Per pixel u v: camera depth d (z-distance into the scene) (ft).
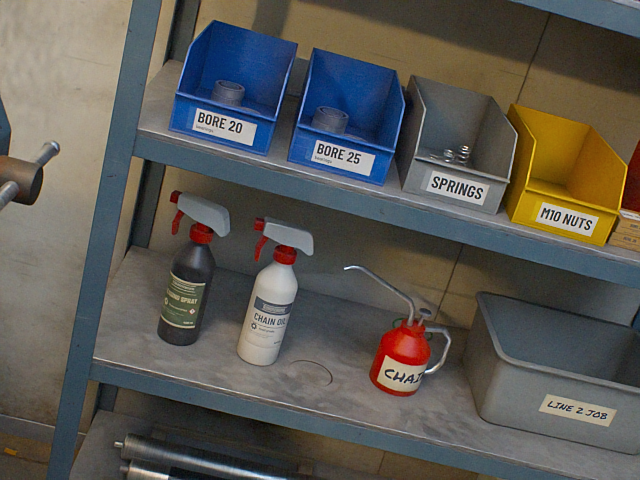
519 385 4.504
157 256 5.319
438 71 4.922
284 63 4.452
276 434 5.953
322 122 4.328
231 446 5.781
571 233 3.962
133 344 4.398
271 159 3.835
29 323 5.640
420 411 4.559
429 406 4.626
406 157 4.018
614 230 4.020
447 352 4.748
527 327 5.163
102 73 4.967
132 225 5.228
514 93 4.964
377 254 5.390
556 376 4.476
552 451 4.557
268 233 4.269
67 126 5.099
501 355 4.431
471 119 4.583
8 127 2.303
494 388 4.538
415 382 4.621
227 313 4.930
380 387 4.632
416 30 4.832
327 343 4.931
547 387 4.509
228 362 4.484
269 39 4.406
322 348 4.866
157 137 3.752
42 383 5.825
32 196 2.247
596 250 3.924
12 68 4.966
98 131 5.107
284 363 4.620
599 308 5.509
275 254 4.344
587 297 5.480
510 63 4.895
